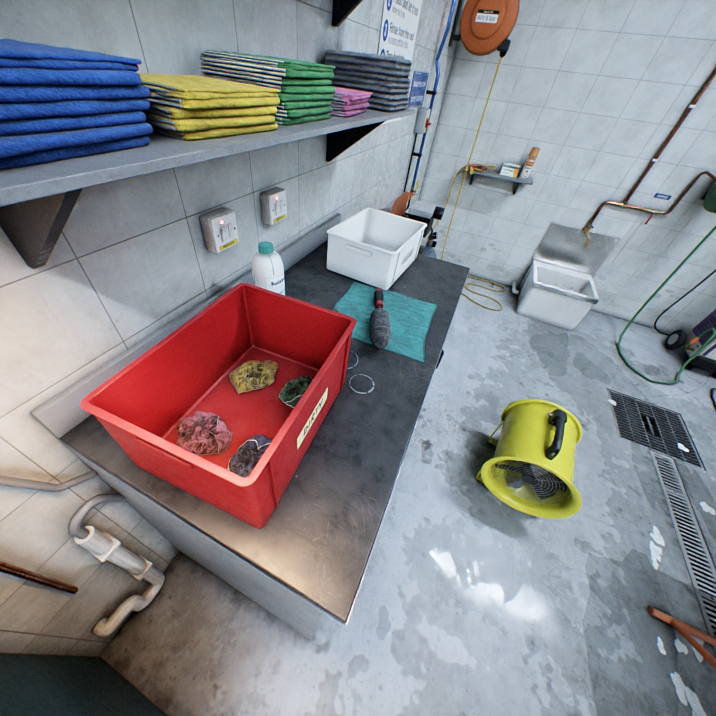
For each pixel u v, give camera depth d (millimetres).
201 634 1063
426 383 807
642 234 2442
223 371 751
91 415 648
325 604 459
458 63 2302
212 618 1095
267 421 672
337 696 989
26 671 670
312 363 791
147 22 507
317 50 907
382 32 1204
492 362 2241
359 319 980
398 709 981
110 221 565
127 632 1049
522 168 2513
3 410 520
